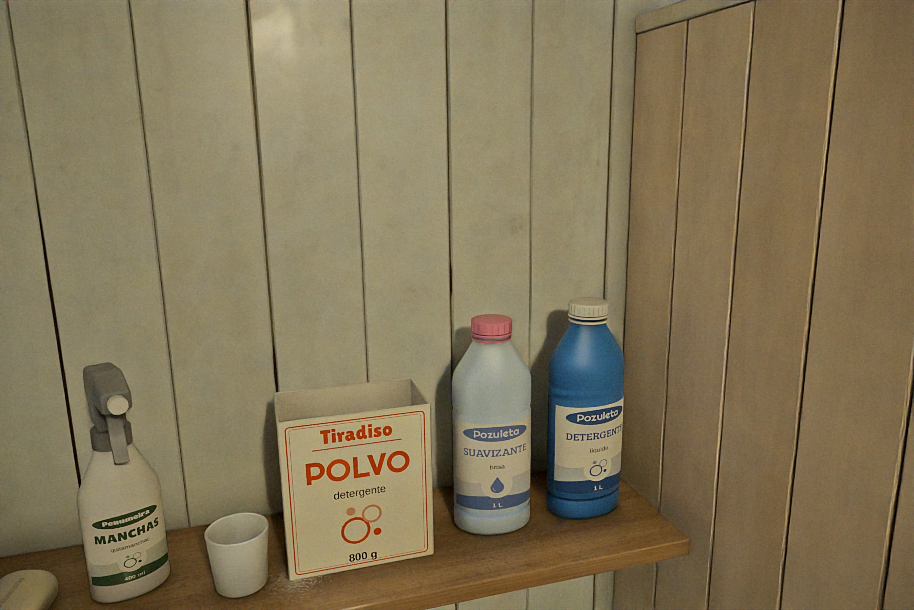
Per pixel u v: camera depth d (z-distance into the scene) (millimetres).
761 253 644
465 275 823
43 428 723
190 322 743
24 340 700
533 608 957
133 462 651
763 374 654
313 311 780
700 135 718
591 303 754
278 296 764
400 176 775
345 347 800
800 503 621
